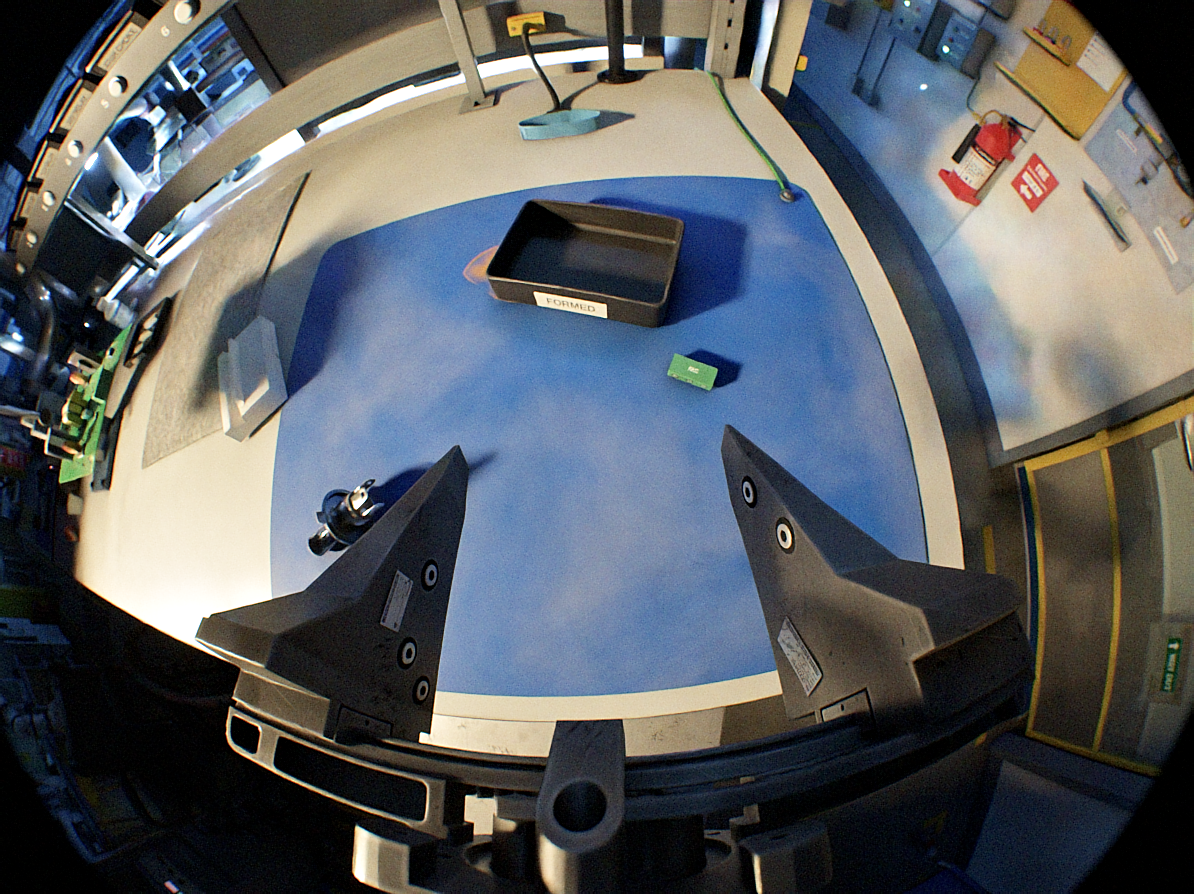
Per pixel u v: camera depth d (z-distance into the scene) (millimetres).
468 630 220
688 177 303
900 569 52
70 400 129
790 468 231
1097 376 462
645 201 296
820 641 63
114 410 329
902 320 255
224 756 908
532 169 323
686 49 406
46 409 158
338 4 209
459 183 327
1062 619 623
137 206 341
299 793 687
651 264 271
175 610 233
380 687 65
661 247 275
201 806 439
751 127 331
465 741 282
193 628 228
